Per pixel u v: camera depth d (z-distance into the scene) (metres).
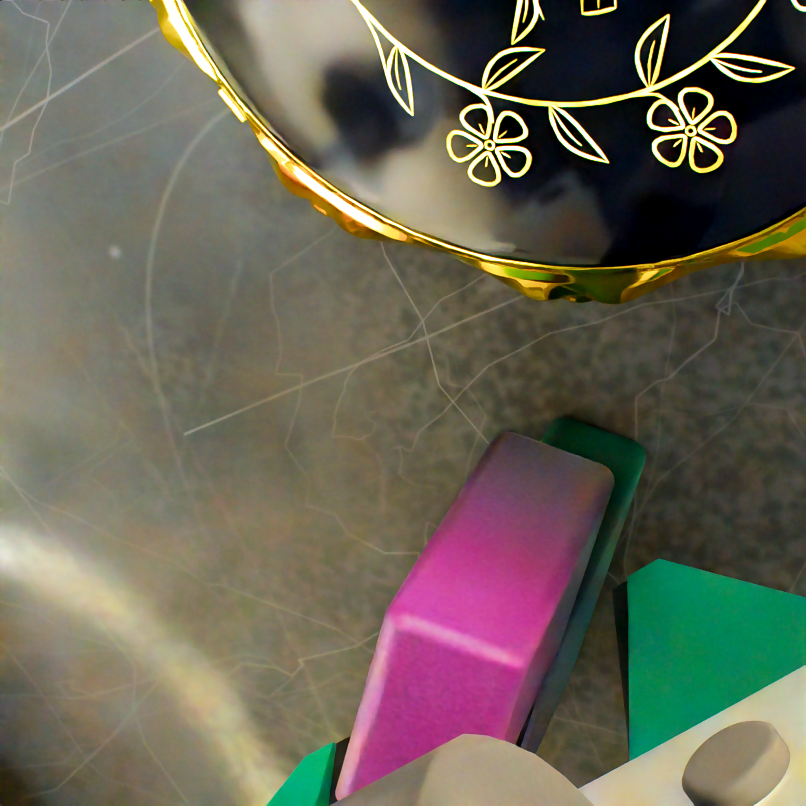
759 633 0.149
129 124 0.194
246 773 0.224
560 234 0.170
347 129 0.172
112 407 0.209
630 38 0.160
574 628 0.171
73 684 0.227
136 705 0.225
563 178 0.167
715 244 0.166
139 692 0.224
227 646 0.217
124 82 0.192
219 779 0.226
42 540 0.219
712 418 0.187
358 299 0.194
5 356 0.210
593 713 0.206
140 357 0.205
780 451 0.187
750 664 0.145
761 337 0.182
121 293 0.202
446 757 0.095
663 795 0.108
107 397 0.208
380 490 0.202
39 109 0.196
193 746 0.225
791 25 0.156
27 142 0.198
